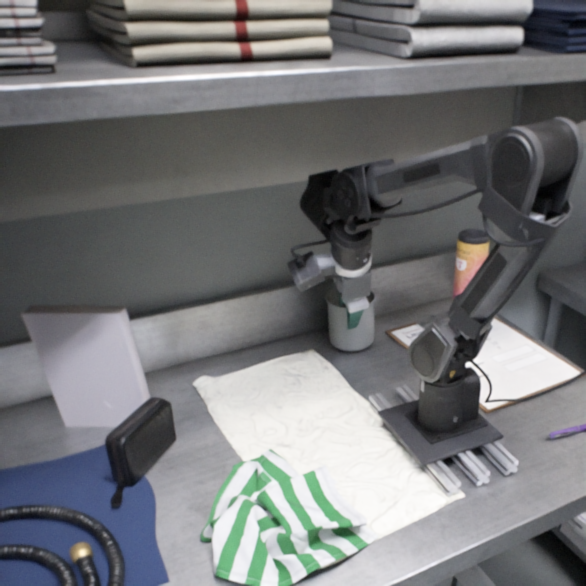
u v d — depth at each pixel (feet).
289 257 3.637
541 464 2.935
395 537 2.545
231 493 2.714
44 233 2.924
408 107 3.519
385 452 2.967
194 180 3.140
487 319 2.412
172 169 3.060
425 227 4.018
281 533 2.393
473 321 2.463
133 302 3.311
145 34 1.964
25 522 2.556
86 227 3.002
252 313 3.618
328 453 2.951
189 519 2.596
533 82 2.560
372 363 3.621
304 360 3.614
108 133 2.841
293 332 3.833
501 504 2.714
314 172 3.440
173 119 2.946
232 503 2.595
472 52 2.456
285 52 2.192
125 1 1.902
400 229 3.928
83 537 2.499
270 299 3.629
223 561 2.335
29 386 3.186
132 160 2.950
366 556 2.461
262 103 2.067
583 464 2.943
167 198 3.120
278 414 3.190
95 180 2.915
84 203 2.943
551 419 3.225
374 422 3.151
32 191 2.810
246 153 3.200
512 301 4.805
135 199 3.047
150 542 2.484
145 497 2.686
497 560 6.227
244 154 3.197
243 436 3.039
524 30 2.735
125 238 3.119
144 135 2.920
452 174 2.227
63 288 3.095
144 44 2.028
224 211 3.301
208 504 2.669
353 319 3.409
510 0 2.376
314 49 2.233
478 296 2.385
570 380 3.496
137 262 3.211
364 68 2.178
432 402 2.829
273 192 3.382
